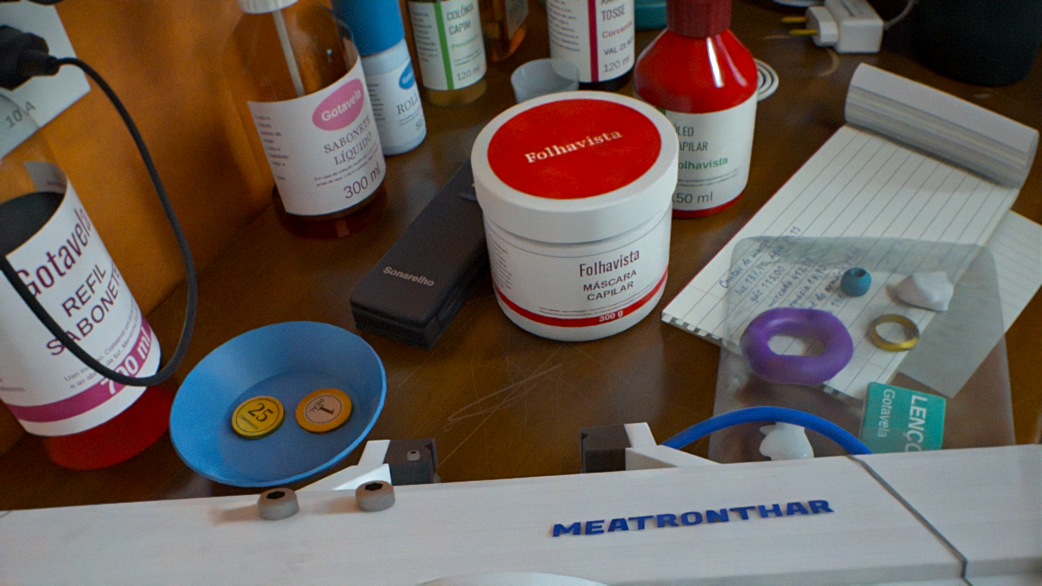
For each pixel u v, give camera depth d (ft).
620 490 0.430
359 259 1.546
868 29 1.719
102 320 1.167
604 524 0.399
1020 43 1.583
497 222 1.237
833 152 1.544
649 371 1.325
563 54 1.693
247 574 0.382
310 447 1.296
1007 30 1.560
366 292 1.392
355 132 1.442
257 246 1.598
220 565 0.391
